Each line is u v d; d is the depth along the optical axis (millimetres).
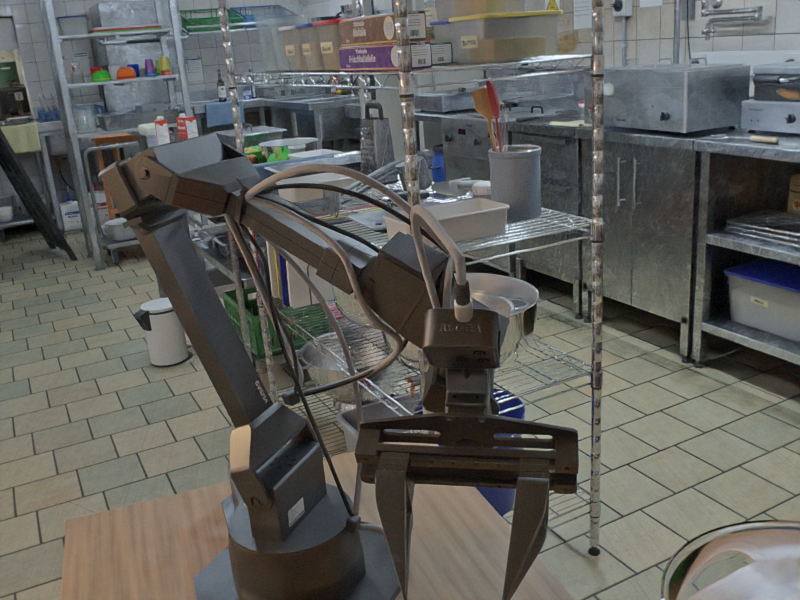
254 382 737
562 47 4356
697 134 2935
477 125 4013
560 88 4010
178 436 2842
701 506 2194
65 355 3730
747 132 2899
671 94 2865
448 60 1695
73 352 3761
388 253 595
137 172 640
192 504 940
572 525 2158
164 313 3425
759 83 2706
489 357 491
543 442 528
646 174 3094
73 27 6689
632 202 3198
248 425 711
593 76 1651
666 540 2062
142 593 786
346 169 560
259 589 721
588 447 2557
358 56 1676
